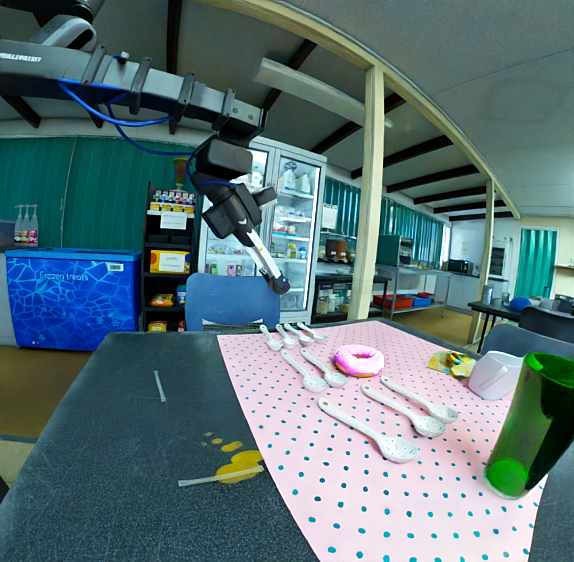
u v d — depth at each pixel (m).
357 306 1.206
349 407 0.297
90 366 0.271
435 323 3.331
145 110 1.593
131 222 1.867
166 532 0.090
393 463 0.190
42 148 1.206
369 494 0.152
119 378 0.270
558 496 0.080
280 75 1.174
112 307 1.331
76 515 0.068
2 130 0.896
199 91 0.208
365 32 0.844
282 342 0.478
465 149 1.732
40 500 0.060
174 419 0.226
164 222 1.488
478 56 0.743
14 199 1.128
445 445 0.206
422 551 0.085
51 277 1.060
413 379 0.379
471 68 0.859
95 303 1.261
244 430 0.234
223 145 0.266
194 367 0.358
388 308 3.075
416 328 3.026
